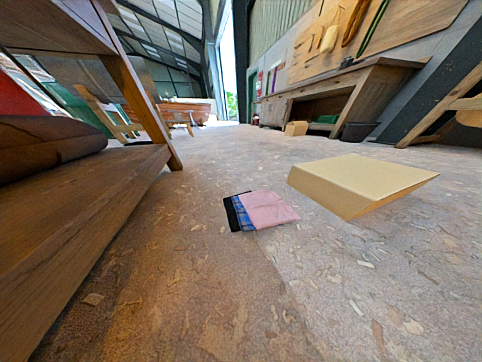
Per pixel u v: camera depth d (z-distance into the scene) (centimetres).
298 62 237.8
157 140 59.0
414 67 112.9
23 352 10.0
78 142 34.6
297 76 248.4
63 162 33.2
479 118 78.3
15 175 23.3
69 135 33.2
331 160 52.6
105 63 38.7
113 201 22.2
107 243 19.0
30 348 10.3
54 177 26.5
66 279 13.5
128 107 289.5
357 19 141.8
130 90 44.5
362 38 147.9
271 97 250.8
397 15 121.0
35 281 11.5
